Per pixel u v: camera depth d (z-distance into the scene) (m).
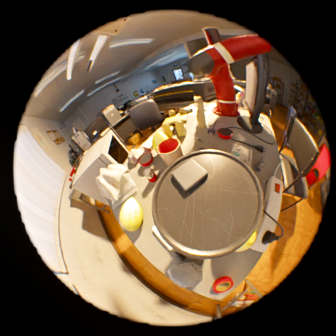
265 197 0.154
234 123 0.380
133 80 3.964
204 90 0.563
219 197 0.055
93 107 3.113
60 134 1.305
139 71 3.391
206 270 0.110
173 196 0.067
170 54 1.881
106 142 0.524
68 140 1.828
